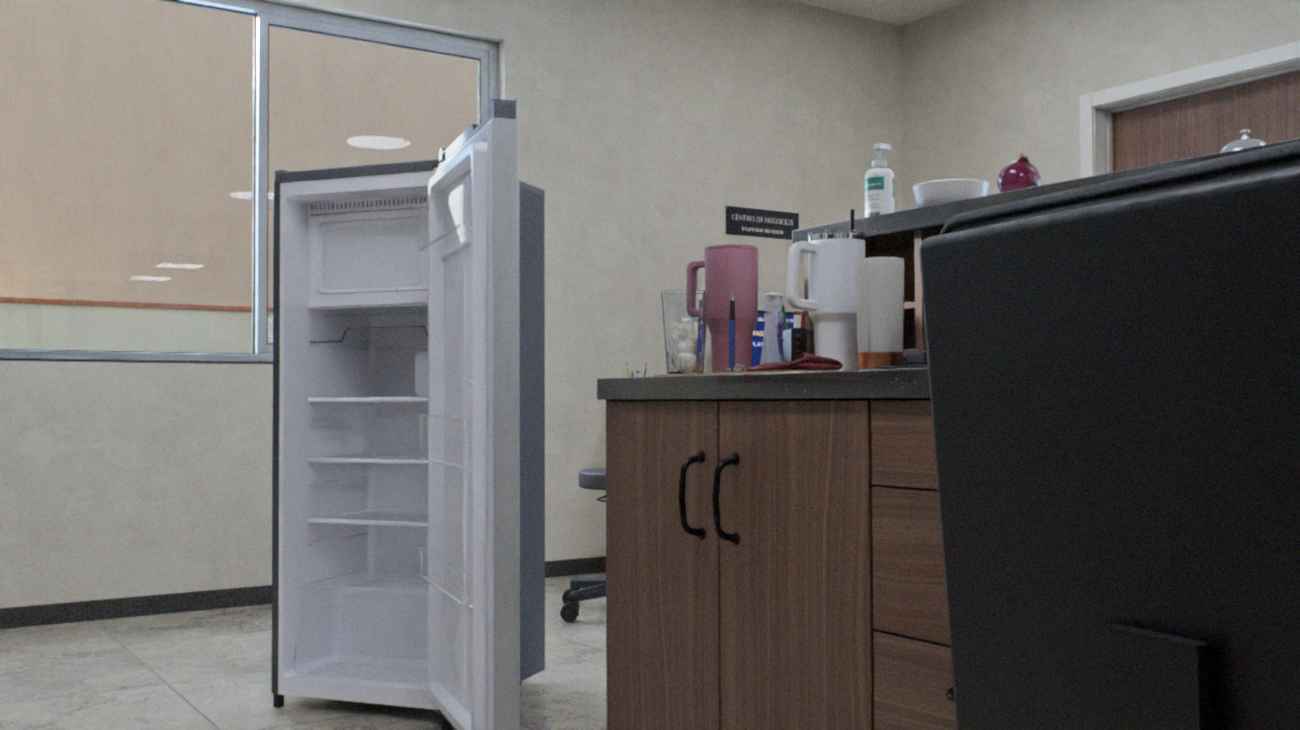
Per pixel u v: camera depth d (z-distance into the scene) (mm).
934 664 1591
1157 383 703
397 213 3031
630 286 5499
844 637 1734
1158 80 5184
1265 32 4812
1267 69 4831
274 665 3018
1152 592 718
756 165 5918
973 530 857
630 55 5529
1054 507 784
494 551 2332
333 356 3227
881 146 2592
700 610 2025
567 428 5302
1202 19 5036
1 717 2930
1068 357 763
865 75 6332
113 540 4282
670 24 5655
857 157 6287
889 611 1661
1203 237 667
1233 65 4905
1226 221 653
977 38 6038
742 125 5876
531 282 3225
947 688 1572
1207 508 678
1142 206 703
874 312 1978
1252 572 656
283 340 3031
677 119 5665
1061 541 781
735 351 2244
